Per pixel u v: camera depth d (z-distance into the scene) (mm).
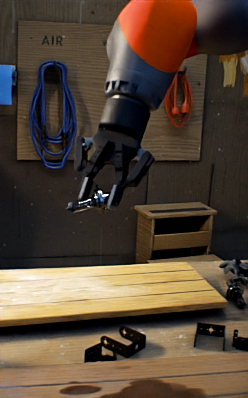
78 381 861
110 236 3129
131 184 882
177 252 3500
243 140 3168
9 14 2730
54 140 2909
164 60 890
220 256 3314
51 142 2806
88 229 3090
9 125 2860
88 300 1150
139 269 1331
